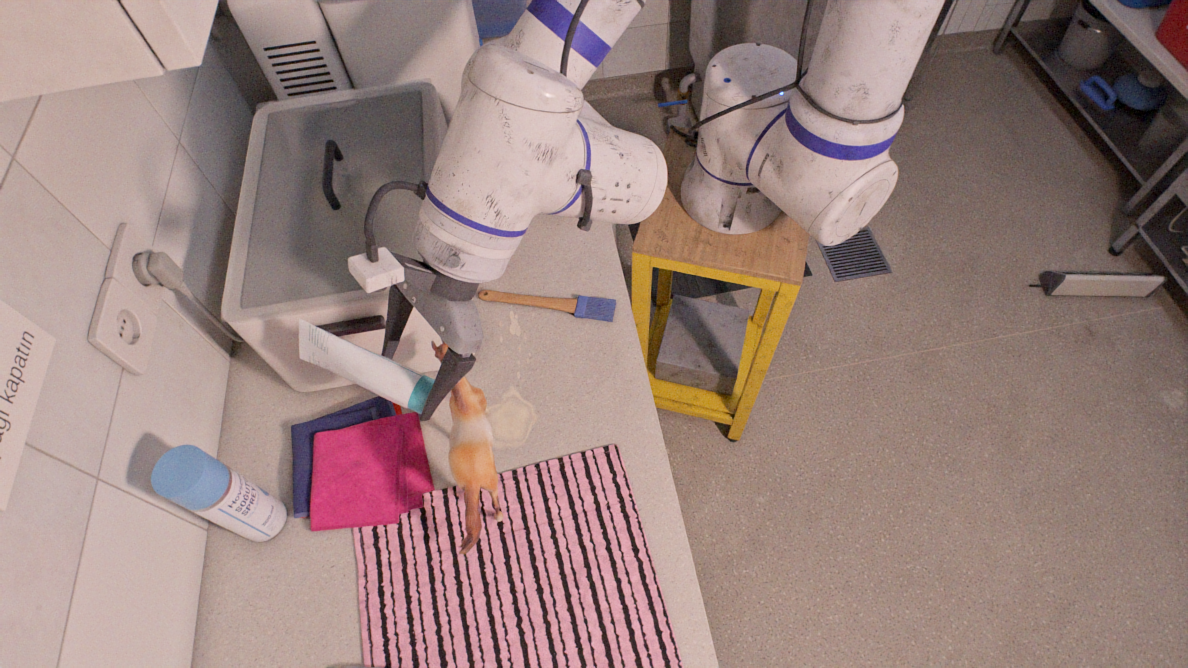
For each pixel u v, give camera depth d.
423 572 0.764
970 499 1.698
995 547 1.631
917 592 1.580
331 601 0.753
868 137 0.847
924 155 2.367
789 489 1.725
